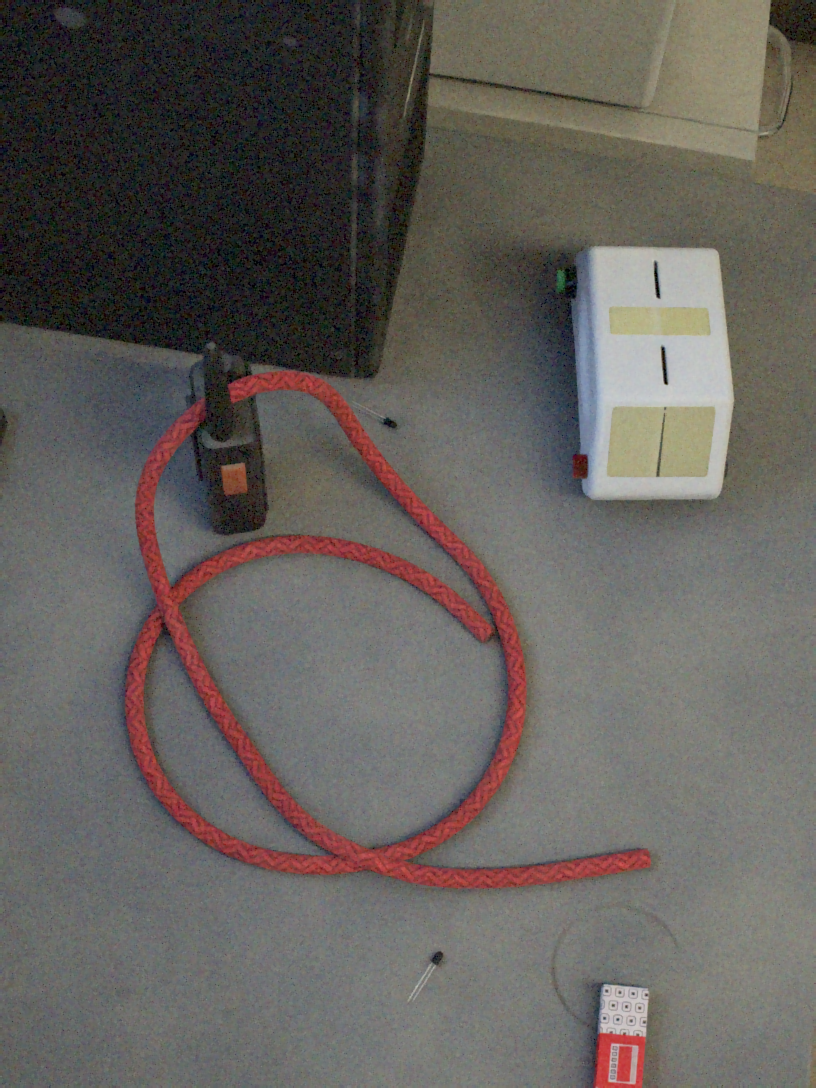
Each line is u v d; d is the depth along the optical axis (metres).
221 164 0.888
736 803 0.978
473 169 1.130
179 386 1.063
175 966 0.932
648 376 0.982
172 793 0.959
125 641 1.001
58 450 1.044
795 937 0.950
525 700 0.989
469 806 0.962
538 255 1.107
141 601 1.010
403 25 0.836
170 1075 0.910
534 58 1.138
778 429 1.067
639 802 0.976
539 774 0.980
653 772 0.983
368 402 1.064
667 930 0.949
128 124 0.869
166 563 1.020
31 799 0.964
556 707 0.995
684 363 0.986
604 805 0.975
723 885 0.960
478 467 1.050
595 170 1.133
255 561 1.022
